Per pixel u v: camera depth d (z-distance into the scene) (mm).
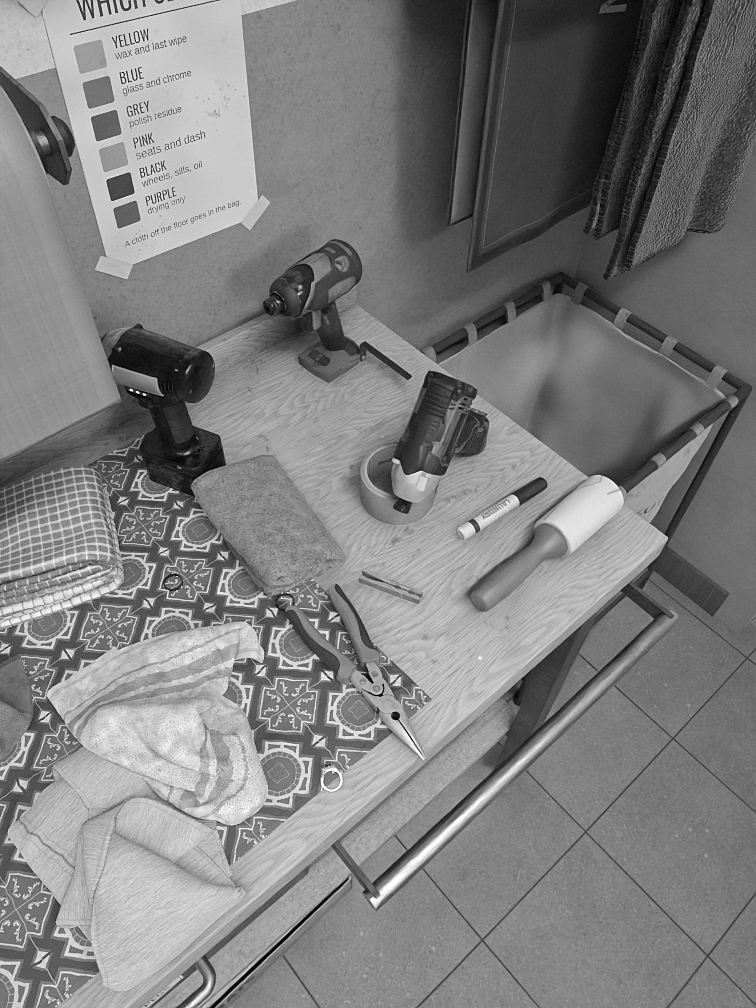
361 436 968
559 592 823
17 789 680
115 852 603
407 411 997
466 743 1365
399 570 839
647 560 867
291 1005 1303
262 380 1032
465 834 1491
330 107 923
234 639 757
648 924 1390
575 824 1505
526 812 1519
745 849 1475
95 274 850
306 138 928
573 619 802
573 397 1635
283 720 727
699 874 1446
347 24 865
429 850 715
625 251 1027
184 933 591
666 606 1830
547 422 1734
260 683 751
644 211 951
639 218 960
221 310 1010
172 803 650
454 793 1542
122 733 672
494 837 1488
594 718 1647
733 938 1374
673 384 1424
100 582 791
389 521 874
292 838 659
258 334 1041
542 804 1529
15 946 600
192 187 862
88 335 516
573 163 1045
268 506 845
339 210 1041
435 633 790
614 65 969
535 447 960
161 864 605
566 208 1105
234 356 1037
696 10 782
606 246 1506
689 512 1707
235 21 772
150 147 797
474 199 1013
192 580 826
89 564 771
